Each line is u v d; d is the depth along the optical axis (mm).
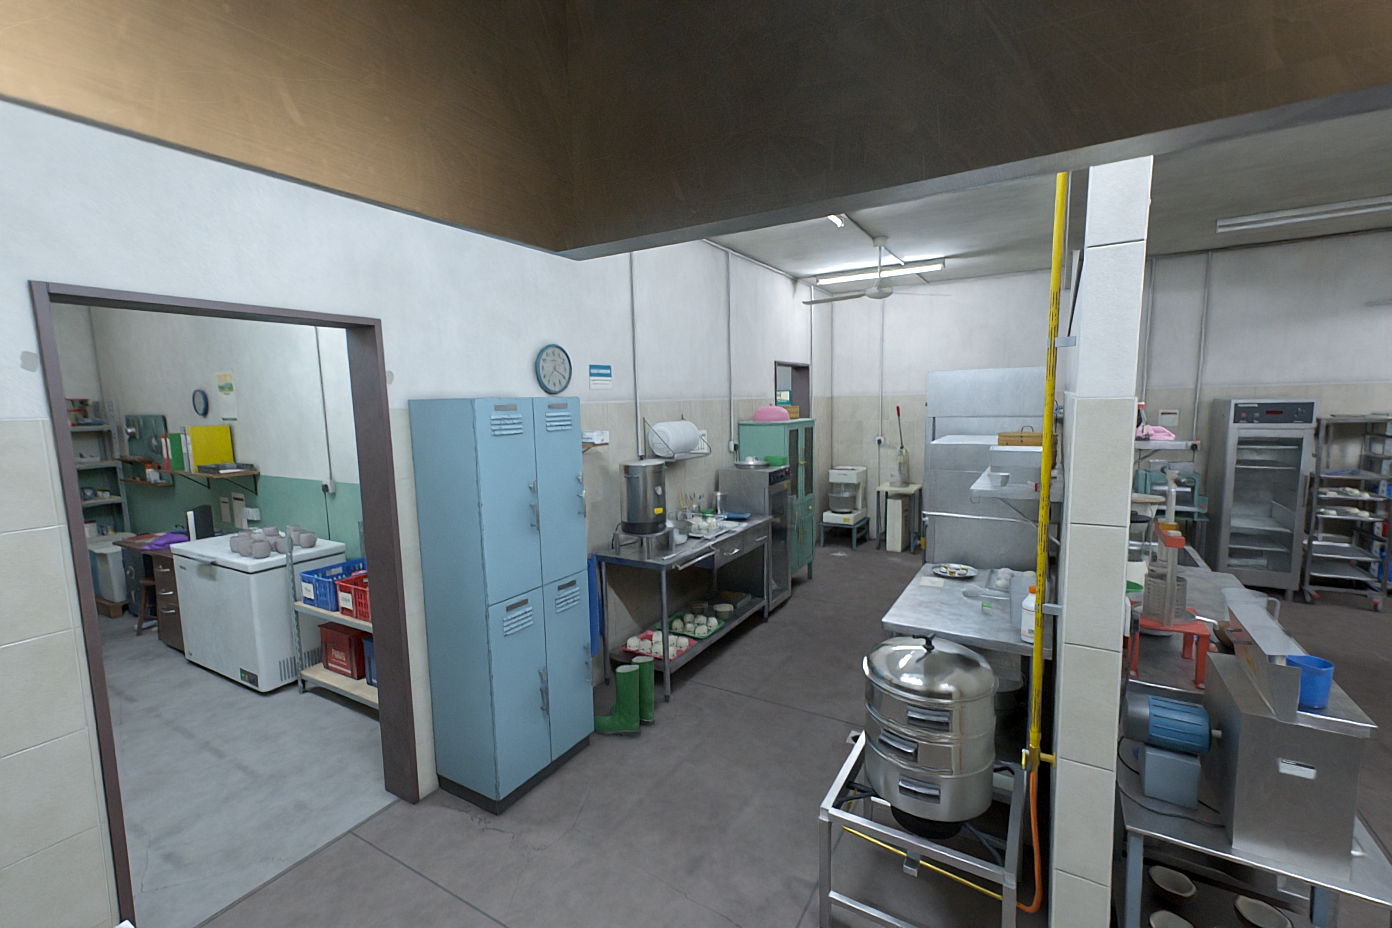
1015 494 2173
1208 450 5687
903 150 520
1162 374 5798
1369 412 5144
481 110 591
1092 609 1447
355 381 2560
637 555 3579
